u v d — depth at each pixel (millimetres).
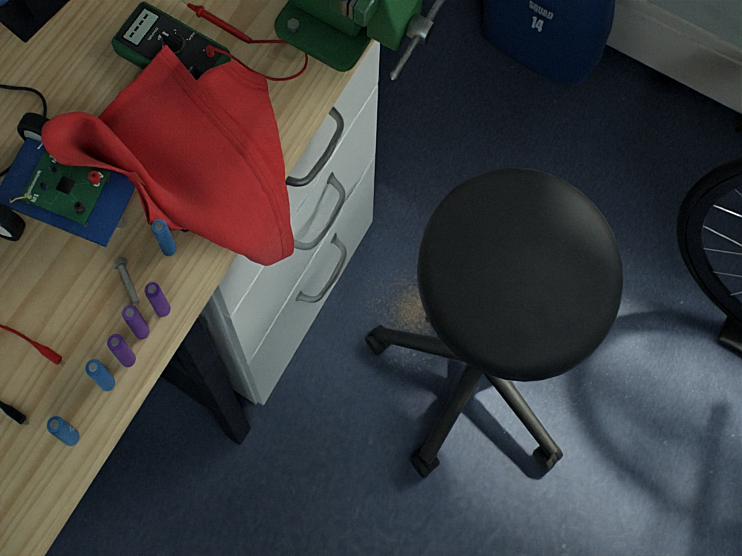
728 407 1834
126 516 1755
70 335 1050
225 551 1731
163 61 1134
